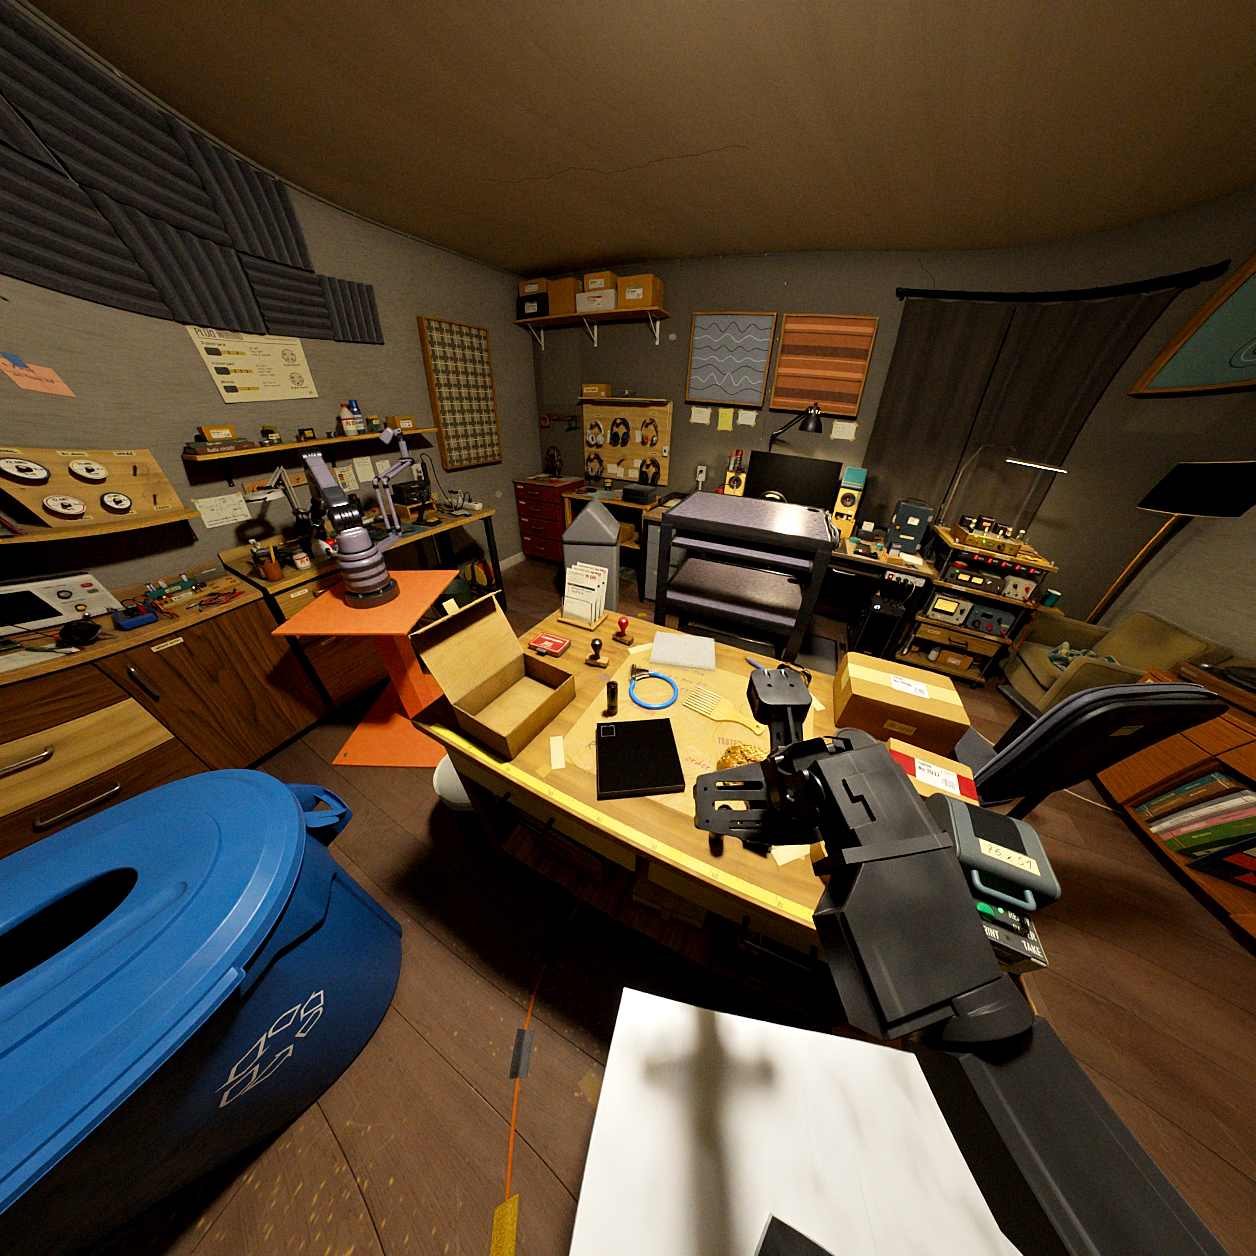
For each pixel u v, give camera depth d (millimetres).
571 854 919
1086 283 1403
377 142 1105
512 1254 572
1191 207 1258
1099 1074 766
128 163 1027
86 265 1002
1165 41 840
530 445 3211
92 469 1025
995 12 752
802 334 2014
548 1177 626
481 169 1246
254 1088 537
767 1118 323
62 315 998
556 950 991
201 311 1184
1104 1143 91
